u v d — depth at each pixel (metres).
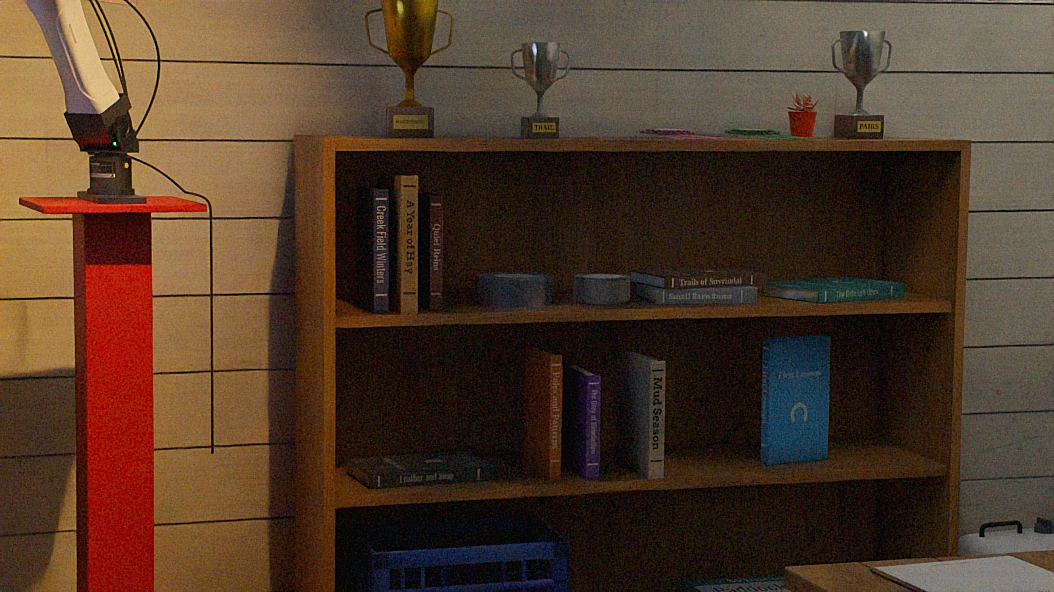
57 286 3.208
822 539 3.644
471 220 3.368
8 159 3.165
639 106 3.482
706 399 3.541
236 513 3.342
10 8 3.141
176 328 3.276
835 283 3.415
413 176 3.054
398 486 3.147
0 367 3.198
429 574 3.417
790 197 3.547
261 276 3.308
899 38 3.622
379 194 3.057
